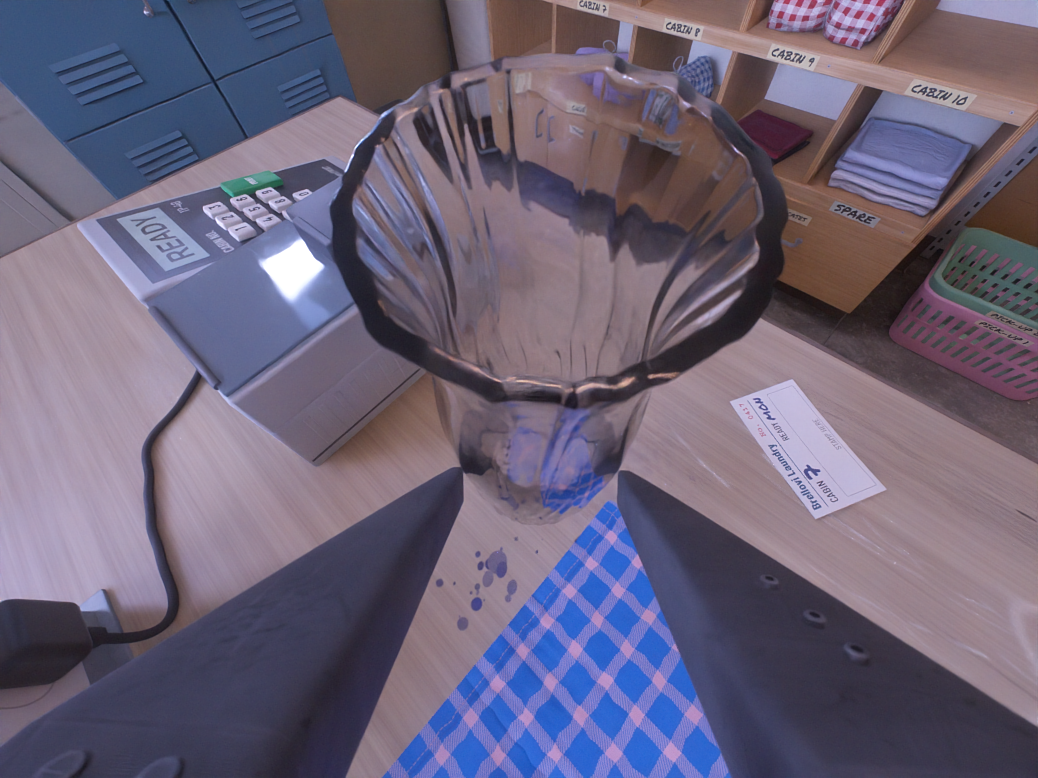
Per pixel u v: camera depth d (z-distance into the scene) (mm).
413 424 343
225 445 343
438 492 130
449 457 326
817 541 279
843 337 1458
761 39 1099
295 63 1250
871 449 310
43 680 202
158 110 1092
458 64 1991
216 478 328
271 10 1141
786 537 281
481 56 1861
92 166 1063
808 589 79
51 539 310
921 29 1073
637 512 122
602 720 235
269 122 1288
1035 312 1326
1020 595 256
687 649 81
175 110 1116
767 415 328
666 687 241
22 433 361
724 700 64
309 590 79
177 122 1133
